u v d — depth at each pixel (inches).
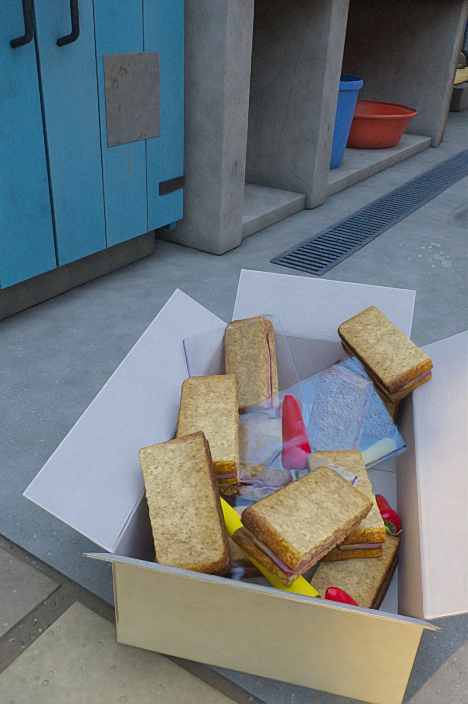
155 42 42.75
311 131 63.11
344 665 19.51
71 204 40.76
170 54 44.37
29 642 21.68
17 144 35.89
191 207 53.30
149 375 26.63
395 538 23.94
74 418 32.72
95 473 21.33
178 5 43.55
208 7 45.43
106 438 22.74
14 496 27.56
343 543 22.42
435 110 95.82
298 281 33.33
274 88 63.45
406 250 57.03
